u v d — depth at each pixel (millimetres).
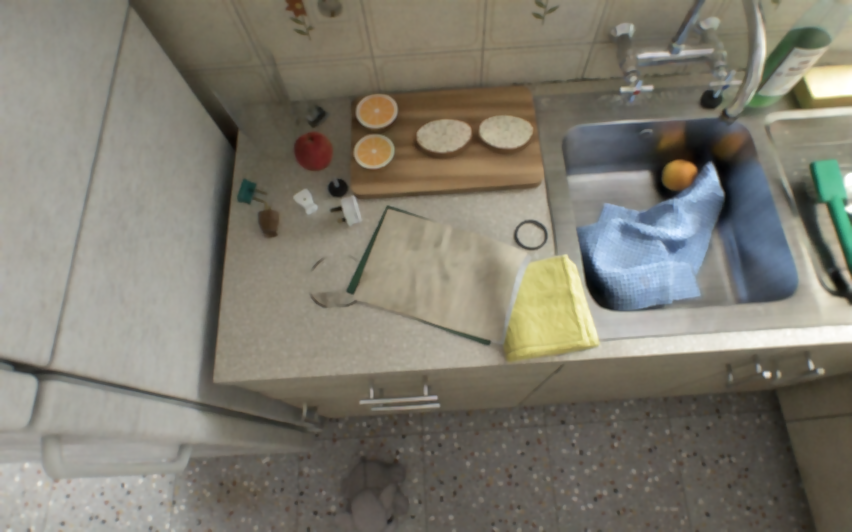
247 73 923
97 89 616
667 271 928
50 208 529
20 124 498
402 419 1646
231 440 929
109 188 627
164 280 739
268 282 865
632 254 966
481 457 1598
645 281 923
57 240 536
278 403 1194
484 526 1528
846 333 804
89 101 600
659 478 1560
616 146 1025
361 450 1616
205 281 867
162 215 744
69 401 539
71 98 571
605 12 841
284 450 1300
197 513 1563
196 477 1601
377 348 819
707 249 1024
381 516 1318
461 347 815
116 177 642
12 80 492
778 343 802
